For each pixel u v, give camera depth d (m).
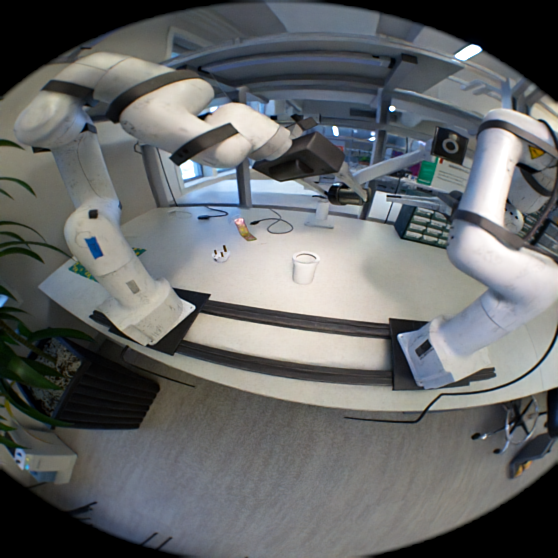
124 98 0.064
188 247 0.627
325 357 0.327
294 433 0.715
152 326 0.291
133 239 0.706
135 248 0.638
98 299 0.431
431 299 0.432
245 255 0.581
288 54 0.130
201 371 0.302
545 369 0.168
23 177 0.288
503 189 0.083
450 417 0.629
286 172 0.252
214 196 1.155
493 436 0.357
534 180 0.081
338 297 0.445
